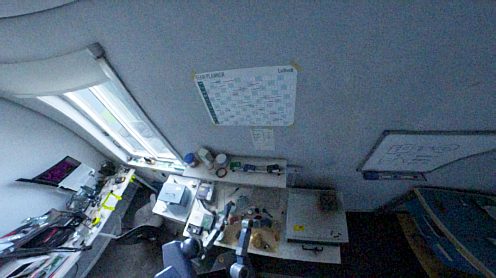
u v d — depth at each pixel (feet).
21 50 2.369
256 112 2.584
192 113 2.903
